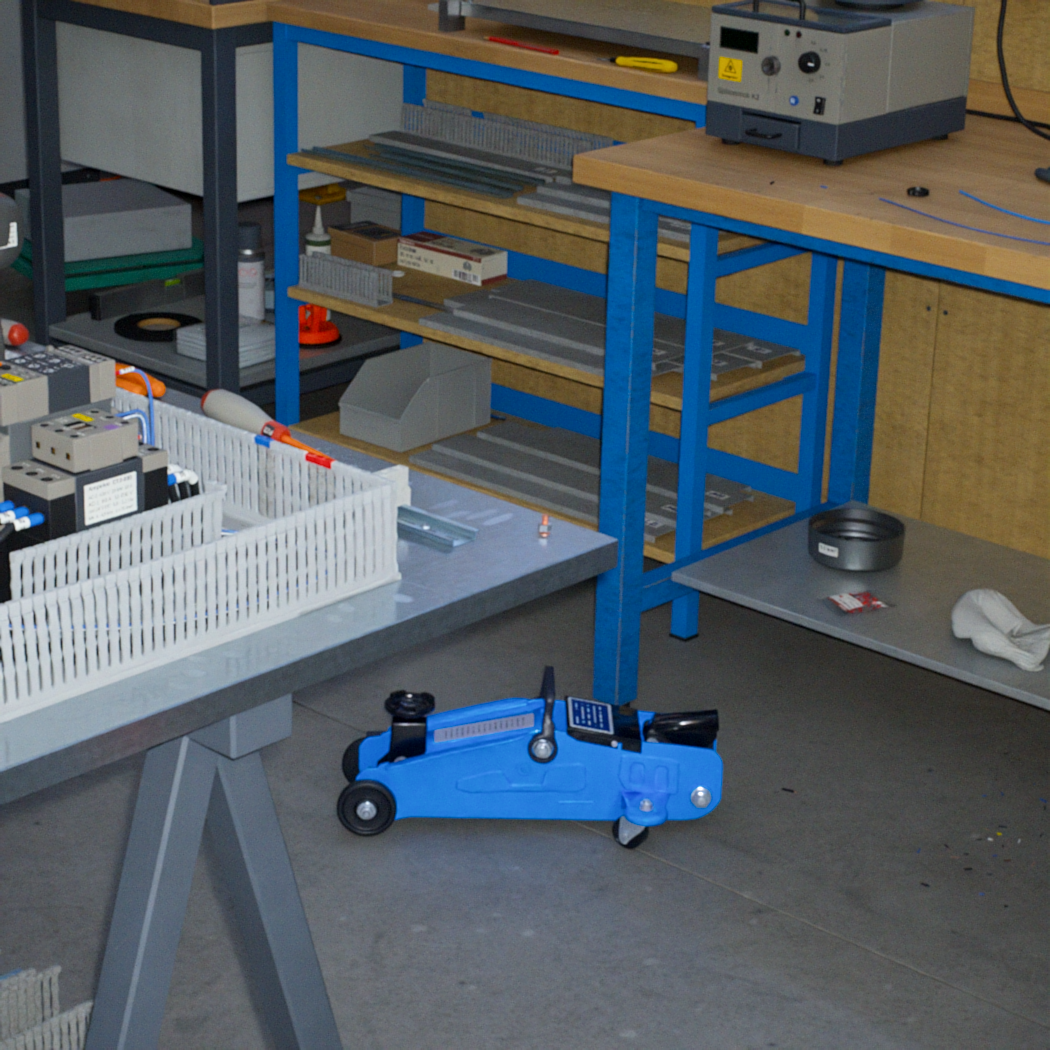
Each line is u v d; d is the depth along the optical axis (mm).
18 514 1910
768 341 4388
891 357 4270
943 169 3637
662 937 3315
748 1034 3102
